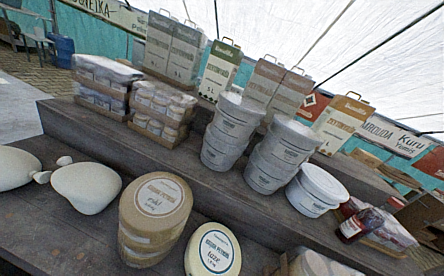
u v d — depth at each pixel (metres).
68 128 0.579
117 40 3.276
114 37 3.255
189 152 0.643
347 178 0.704
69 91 2.556
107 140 0.551
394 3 1.225
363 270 0.495
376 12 1.325
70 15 3.318
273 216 0.517
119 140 0.550
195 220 0.563
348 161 0.879
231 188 0.555
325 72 2.267
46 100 0.584
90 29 3.342
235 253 0.451
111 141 0.547
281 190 0.659
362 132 2.740
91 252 0.389
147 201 0.341
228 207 0.535
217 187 0.533
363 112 0.684
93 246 0.400
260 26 1.969
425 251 2.483
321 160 0.717
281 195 0.629
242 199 0.529
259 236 0.557
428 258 2.357
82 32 3.417
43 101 0.573
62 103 0.604
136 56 2.482
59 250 0.371
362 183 0.696
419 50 1.428
